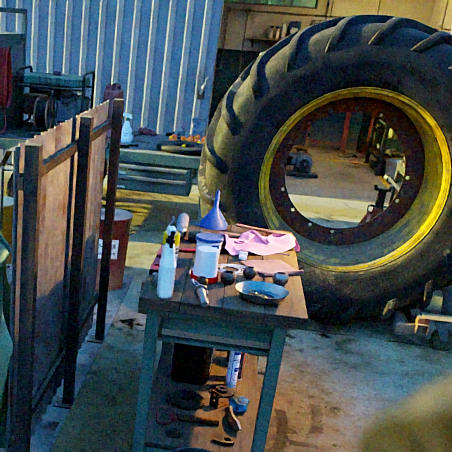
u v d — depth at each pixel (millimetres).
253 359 4022
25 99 7321
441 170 4527
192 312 2795
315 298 4866
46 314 3242
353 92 4414
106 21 8701
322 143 12743
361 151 12713
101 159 4102
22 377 2792
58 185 3113
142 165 6956
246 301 2839
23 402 2833
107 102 3992
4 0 8827
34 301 2684
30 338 2722
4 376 2783
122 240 5305
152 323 2898
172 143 6808
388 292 4756
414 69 4257
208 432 3269
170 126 9016
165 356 3980
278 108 4488
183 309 2797
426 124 4450
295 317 2722
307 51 4351
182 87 8801
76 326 3621
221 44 12796
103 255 4365
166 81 8811
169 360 3937
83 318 4114
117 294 5378
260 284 2943
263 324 2814
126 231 5301
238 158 4633
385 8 12101
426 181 4796
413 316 4879
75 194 3370
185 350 3617
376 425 518
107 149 6602
